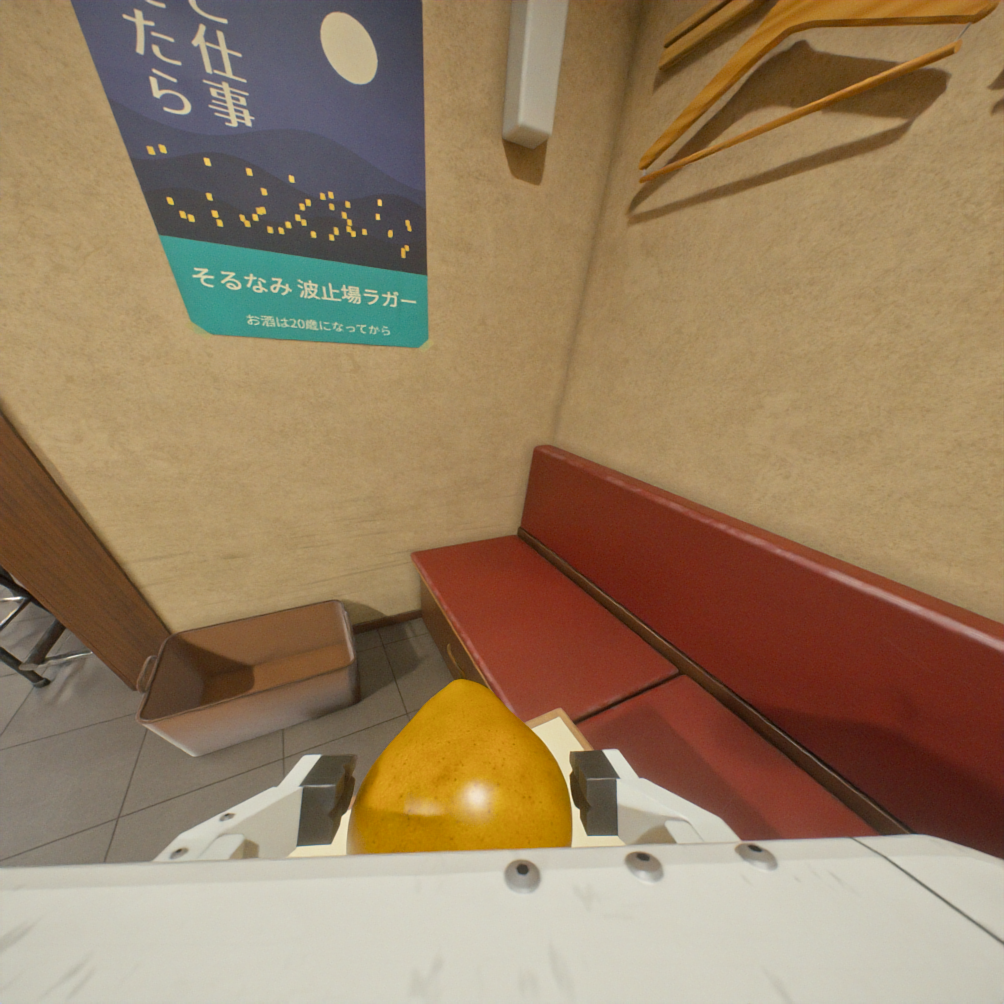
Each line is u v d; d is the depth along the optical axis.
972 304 0.405
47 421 0.631
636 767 0.580
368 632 1.292
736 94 0.546
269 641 1.097
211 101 0.507
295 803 0.091
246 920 0.053
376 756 0.906
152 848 0.720
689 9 0.574
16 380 0.587
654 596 0.805
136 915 0.053
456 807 0.090
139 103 0.484
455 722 0.115
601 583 0.957
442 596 0.947
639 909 0.055
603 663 0.773
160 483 0.758
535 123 0.621
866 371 0.490
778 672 0.603
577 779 0.109
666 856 0.065
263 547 0.942
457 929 0.052
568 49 0.628
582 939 0.051
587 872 0.061
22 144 0.467
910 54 0.404
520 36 0.565
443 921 0.053
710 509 0.695
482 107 0.626
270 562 0.977
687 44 0.572
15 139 0.463
